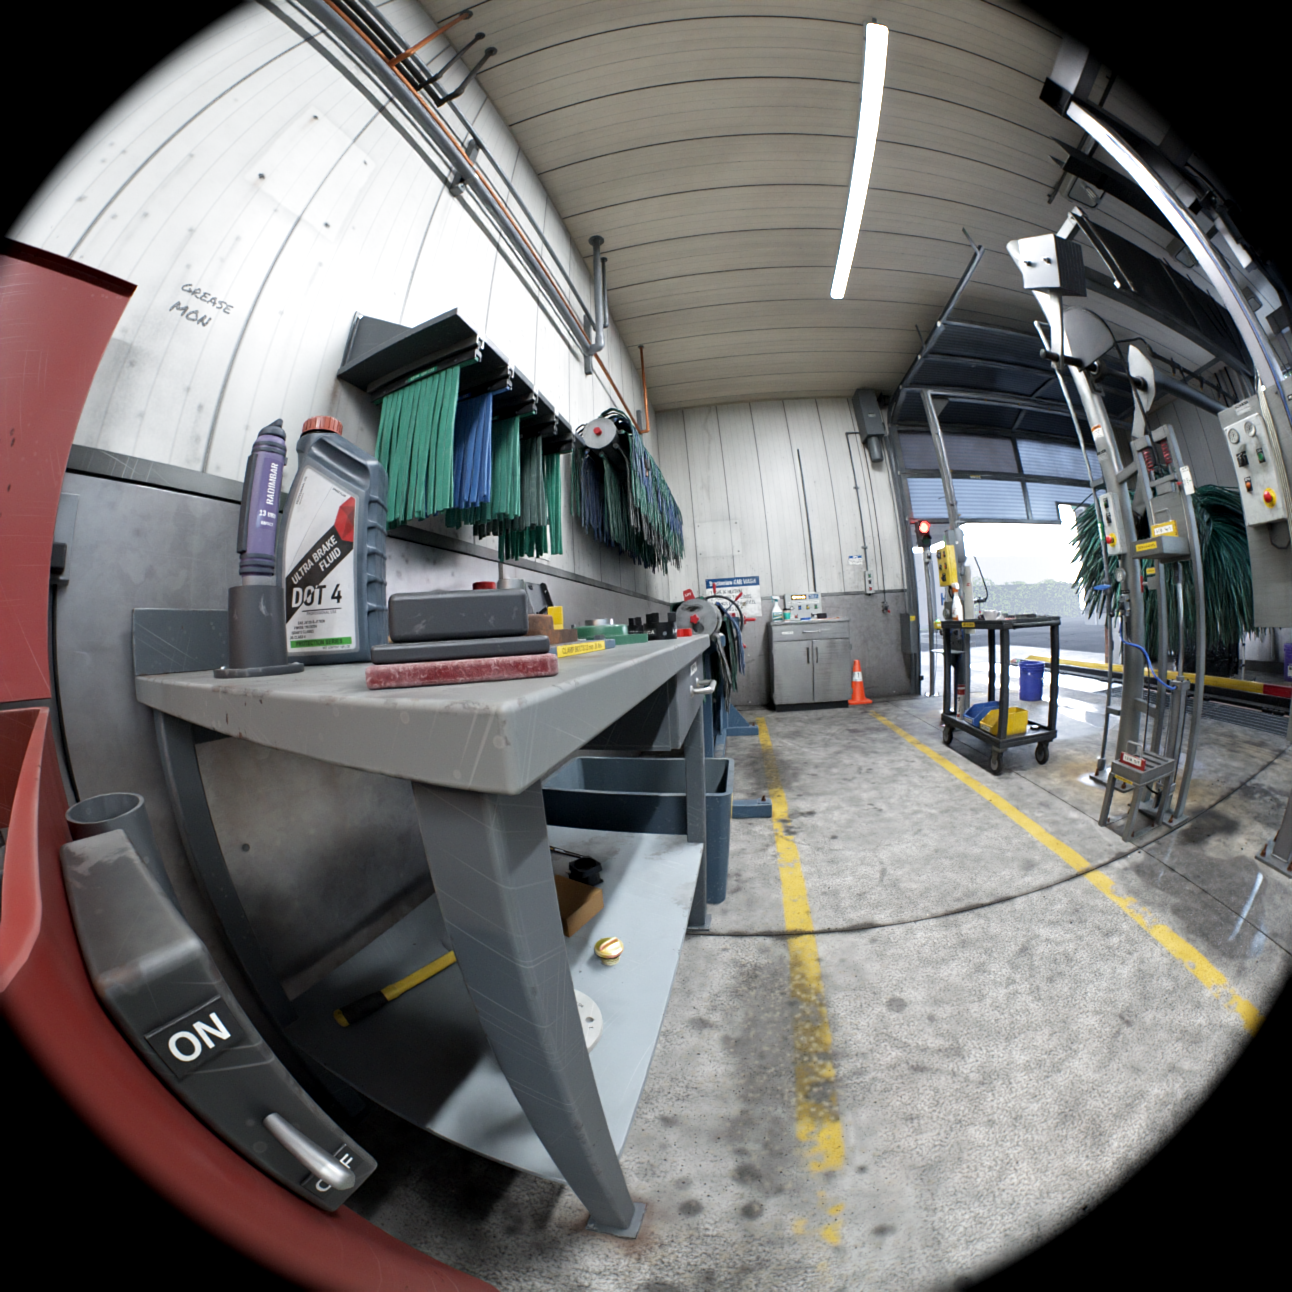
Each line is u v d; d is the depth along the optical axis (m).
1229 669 1.176
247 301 0.384
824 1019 0.624
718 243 2.107
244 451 0.472
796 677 3.976
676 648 0.516
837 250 2.010
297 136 0.255
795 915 1.058
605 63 0.693
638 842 1.097
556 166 1.394
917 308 2.441
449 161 0.725
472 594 0.222
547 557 1.693
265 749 0.516
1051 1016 0.329
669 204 1.758
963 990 0.551
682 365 3.776
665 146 1.284
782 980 0.790
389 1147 0.258
